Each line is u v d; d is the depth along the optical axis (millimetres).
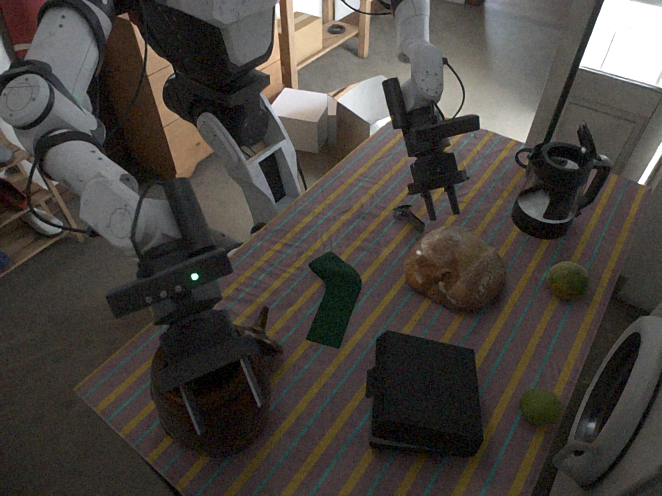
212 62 927
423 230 1075
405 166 1254
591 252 1034
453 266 899
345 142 2429
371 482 712
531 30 3752
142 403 803
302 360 858
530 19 3909
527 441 752
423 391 706
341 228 1094
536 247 1046
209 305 568
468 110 2912
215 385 815
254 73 1074
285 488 708
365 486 709
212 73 947
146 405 800
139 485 1432
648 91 1648
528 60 3383
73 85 689
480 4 4148
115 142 2422
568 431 1533
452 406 700
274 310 935
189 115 1159
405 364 731
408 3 925
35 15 1777
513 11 4032
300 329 904
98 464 1475
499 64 3341
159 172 2457
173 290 470
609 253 1031
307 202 1158
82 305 1907
